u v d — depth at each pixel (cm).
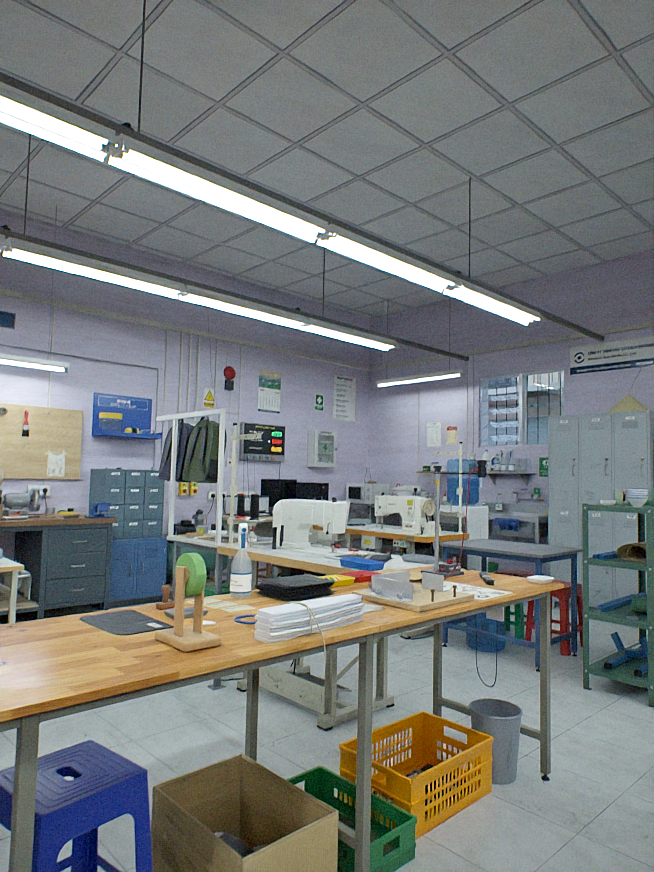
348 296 718.5
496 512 616.7
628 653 354.6
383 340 583.4
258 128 376.4
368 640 166.0
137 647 138.0
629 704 317.0
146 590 534.2
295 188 453.3
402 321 769.3
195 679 128.6
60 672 119.5
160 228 532.7
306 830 153.6
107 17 287.6
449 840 193.3
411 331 757.4
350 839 165.3
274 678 308.9
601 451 531.3
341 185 446.4
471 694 326.5
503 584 234.8
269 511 682.4
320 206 482.4
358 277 650.0
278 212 300.9
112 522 484.4
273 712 295.1
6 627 152.9
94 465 546.2
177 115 364.7
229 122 370.7
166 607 177.8
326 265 615.6
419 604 183.5
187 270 619.6
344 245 341.6
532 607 424.7
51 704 104.9
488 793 222.6
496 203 470.1
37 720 106.5
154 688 122.1
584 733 278.8
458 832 197.8
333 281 665.1
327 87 335.4
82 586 468.2
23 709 101.8
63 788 134.7
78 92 344.9
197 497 618.7
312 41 300.3
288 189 455.1
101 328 555.0
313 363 736.9
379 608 185.3
